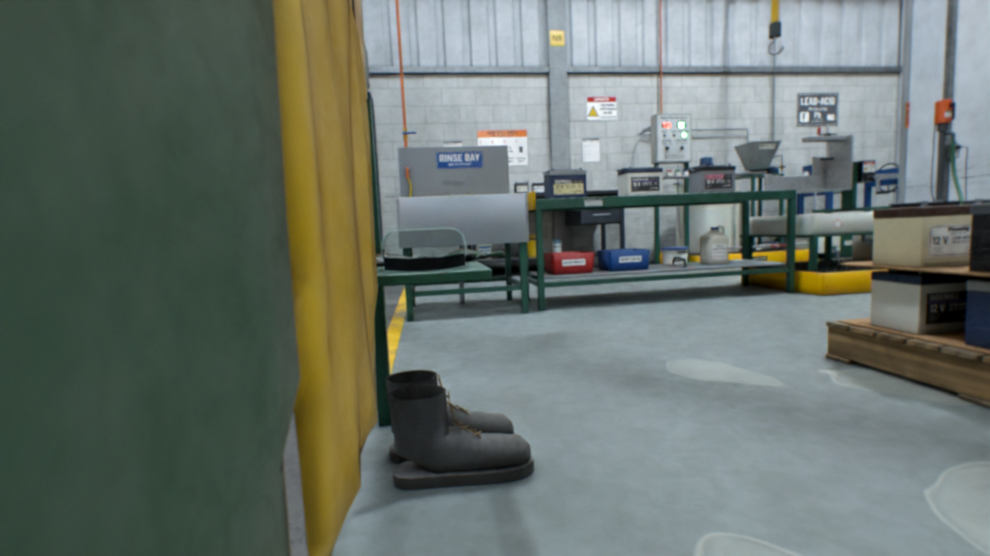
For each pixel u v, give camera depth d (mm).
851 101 6363
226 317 222
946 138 4043
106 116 144
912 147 6304
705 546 800
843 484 964
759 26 6087
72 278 121
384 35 5498
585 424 1310
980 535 796
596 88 5871
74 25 129
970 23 5564
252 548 237
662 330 2391
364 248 724
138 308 154
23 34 110
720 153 6176
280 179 288
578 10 5752
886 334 1574
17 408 103
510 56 5692
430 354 2131
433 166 3485
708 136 6131
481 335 2465
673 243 6203
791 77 6212
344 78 599
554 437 1238
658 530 847
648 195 3133
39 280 110
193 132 204
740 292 3488
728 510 895
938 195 3945
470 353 2117
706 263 3473
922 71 6123
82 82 132
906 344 1513
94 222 133
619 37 5866
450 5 5543
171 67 190
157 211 173
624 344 2151
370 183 778
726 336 2211
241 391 232
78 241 124
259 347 251
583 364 1872
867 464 1036
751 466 1049
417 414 993
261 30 267
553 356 2007
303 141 351
